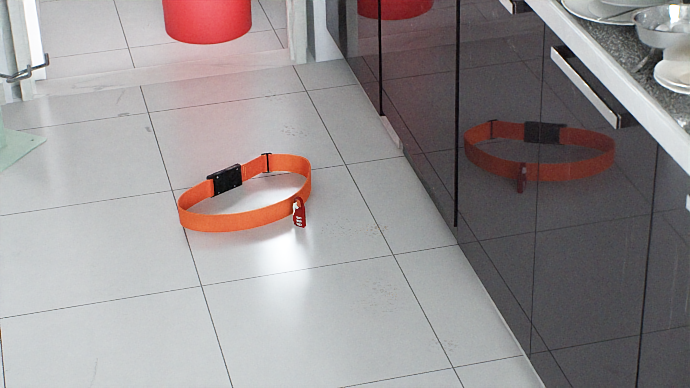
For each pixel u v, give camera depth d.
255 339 3.125
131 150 3.877
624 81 2.112
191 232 3.510
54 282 3.339
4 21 4.135
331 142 3.884
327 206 3.597
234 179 3.674
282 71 4.271
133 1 4.761
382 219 3.536
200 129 3.970
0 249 3.468
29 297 3.289
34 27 4.169
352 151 3.837
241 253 3.422
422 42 3.273
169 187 3.701
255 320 3.186
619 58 2.178
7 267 3.399
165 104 4.107
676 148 1.973
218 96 4.141
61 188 3.712
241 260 3.396
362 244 3.441
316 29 4.269
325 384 2.983
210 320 3.191
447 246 3.423
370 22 3.727
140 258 3.416
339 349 3.086
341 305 3.226
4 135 3.895
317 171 3.750
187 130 3.967
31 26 4.165
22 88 4.132
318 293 3.269
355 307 3.218
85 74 4.292
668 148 1.998
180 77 4.256
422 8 3.231
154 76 4.267
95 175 3.766
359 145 3.865
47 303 3.266
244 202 3.625
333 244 3.445
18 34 4.052
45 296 3.291
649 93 2.076
